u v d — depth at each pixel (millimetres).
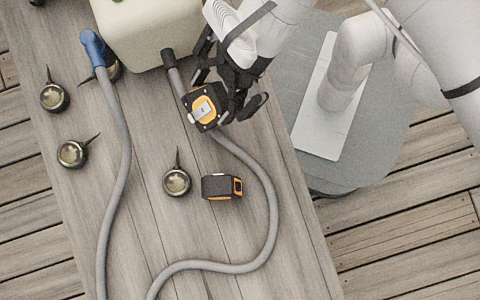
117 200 632
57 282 1294
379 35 616
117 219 651
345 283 1233
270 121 639
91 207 654
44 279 1297
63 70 663
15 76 1319
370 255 1230
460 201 1217
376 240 1230
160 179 648
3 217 1310
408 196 1227
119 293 648
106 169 654
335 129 941
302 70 959
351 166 946
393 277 1224
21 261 1302
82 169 657
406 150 1232
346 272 1236
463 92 328
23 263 1302
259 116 640
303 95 958
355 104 939
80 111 660
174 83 586
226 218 640
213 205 641
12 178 1312
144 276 646
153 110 652
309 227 631
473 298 1208
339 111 941
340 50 672
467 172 1218
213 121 569
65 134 660
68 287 1291
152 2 502
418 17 317
